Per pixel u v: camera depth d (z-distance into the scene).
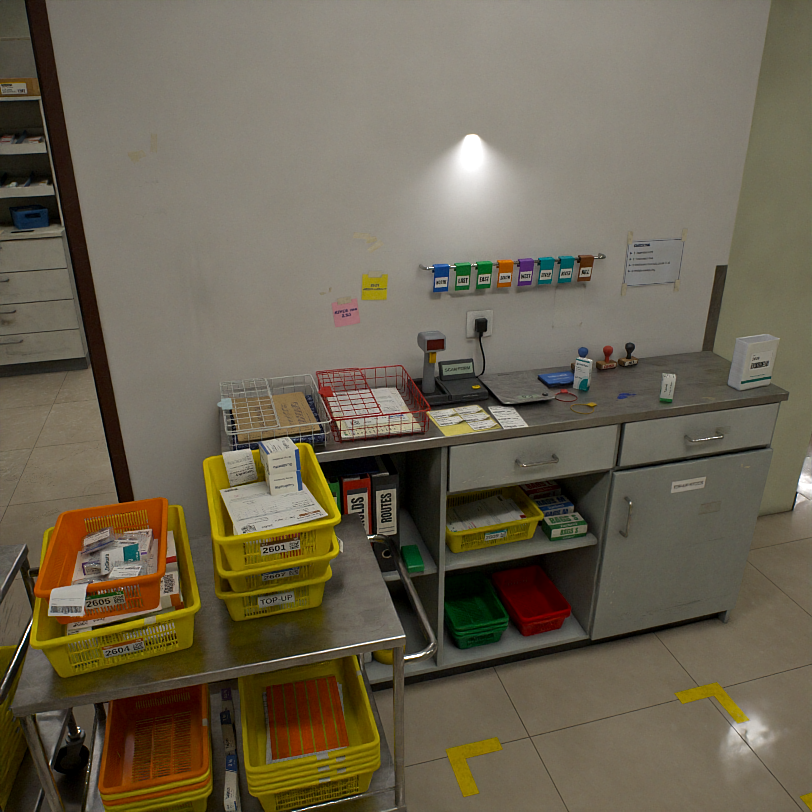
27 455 3.658
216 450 2.108
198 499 2.158
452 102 1.882
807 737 2.023
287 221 1.896
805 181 2.468
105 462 3.587
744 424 2.101
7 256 4.360
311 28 1.722
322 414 1.970
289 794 1.537
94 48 1.618
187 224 1.832
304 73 1.760
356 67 1.785
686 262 2.274
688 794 1.865
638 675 2.261
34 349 4.628
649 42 1.954
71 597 1.235
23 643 1.436
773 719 2.087
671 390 2.018
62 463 3.578
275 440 1.478
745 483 2.197
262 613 1.412
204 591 1.491
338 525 1.718
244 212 1.857
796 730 2.047
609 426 1.969
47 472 3.493
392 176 1.921
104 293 1.846
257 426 1.821
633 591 2.258
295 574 1.355
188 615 1.290
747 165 2.382
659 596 2.301
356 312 2.049
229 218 1.853
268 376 2.058
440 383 2.093
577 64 1.927
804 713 2.104
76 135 1.681
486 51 1.852
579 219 2.116
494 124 1.935
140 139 1.722
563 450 1.960
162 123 1.721
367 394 2.067
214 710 1.832
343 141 1.850
